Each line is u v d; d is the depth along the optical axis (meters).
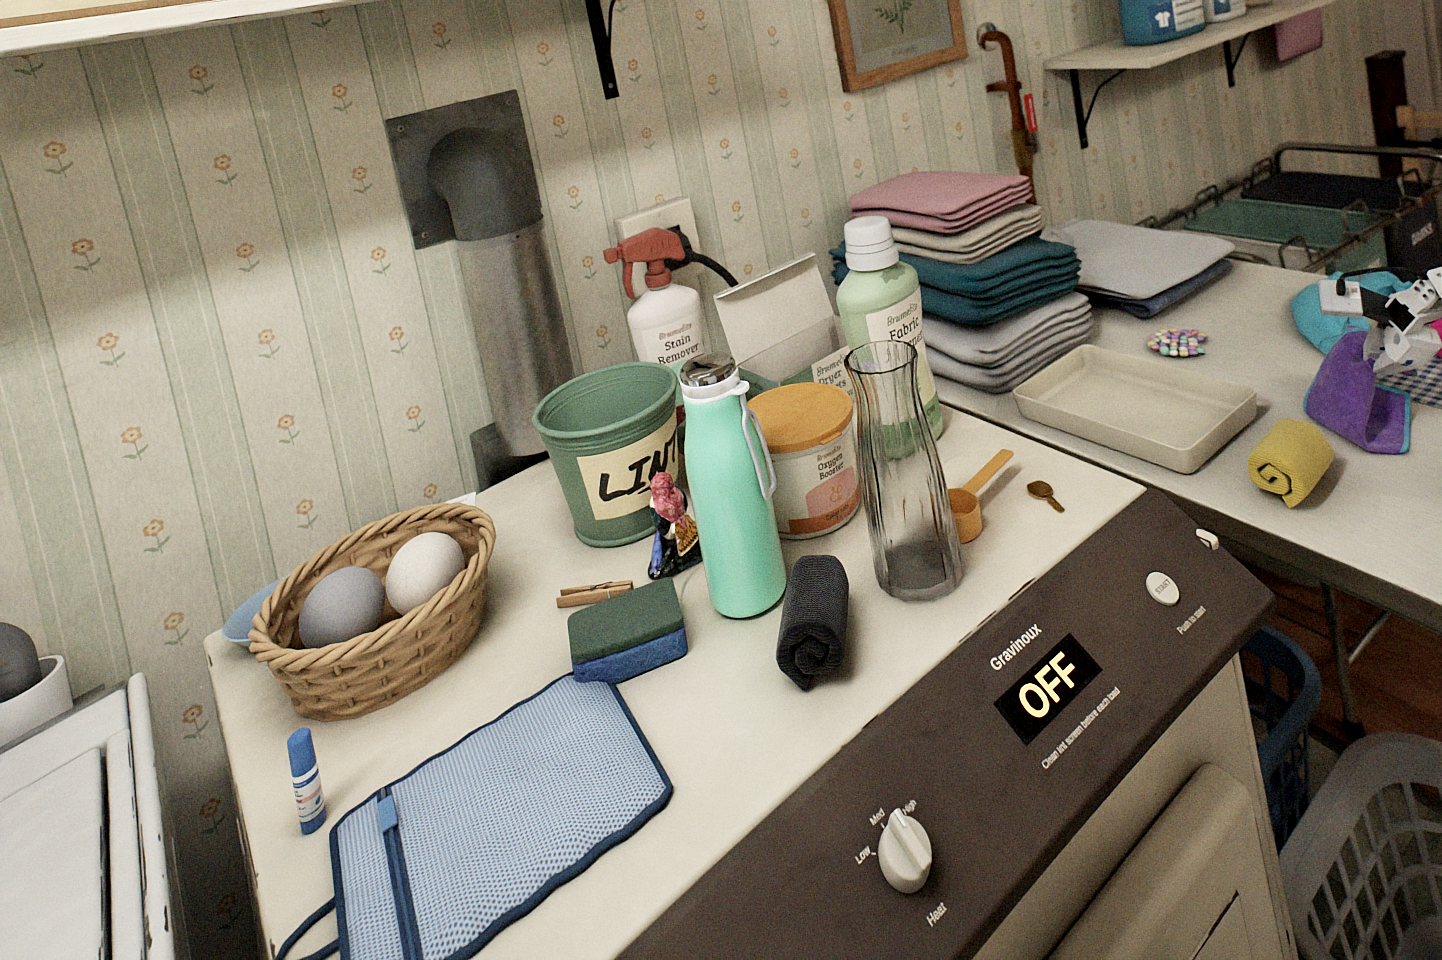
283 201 1.151
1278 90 2.522
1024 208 1.471
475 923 0.654
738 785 0.716
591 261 1.379
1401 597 0.916
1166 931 0.774
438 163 1.209
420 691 0.875
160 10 0.880
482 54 1.287
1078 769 0.740
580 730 0.770
